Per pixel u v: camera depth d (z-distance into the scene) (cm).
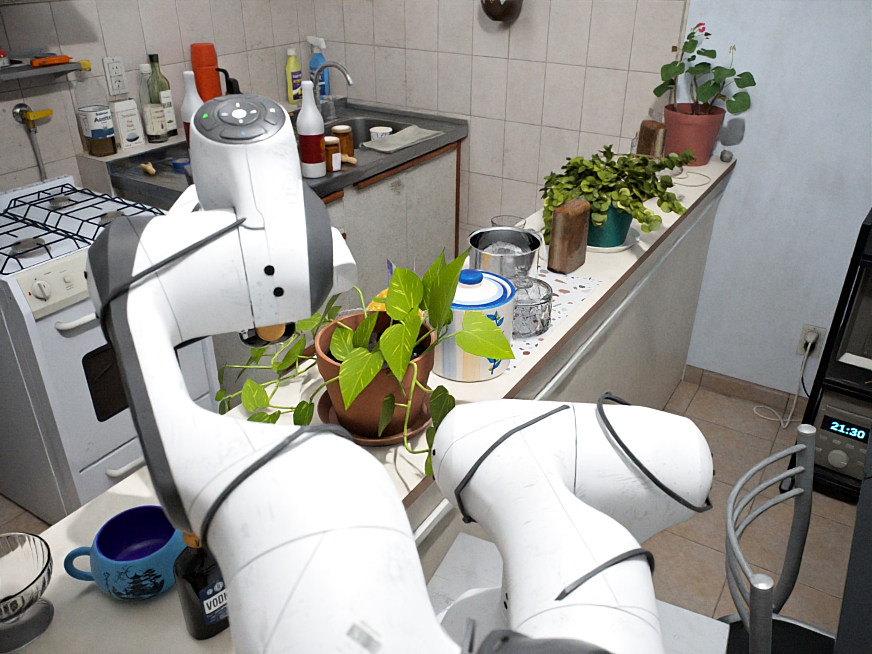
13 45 209.1
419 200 278.7
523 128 277.6
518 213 294.0
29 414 187.8
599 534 54.2
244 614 37.3
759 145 236.2
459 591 96.5
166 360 47.8
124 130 236.1
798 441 120.0
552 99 266.8
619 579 51.2
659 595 193.1
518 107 275.2
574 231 155.6
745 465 240.2
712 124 225.2
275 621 35.9
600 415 64.1
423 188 278.9
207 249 52.5
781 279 249.8
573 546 53.3
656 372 235.3
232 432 43.0
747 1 221.4
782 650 125.3
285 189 55.0
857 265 192.0
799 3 214.6
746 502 115.0
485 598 83.5
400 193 266.2
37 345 171.7
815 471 221.6
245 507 39.8
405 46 290.3
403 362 91.6
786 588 132.3
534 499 58.0
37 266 172.2
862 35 209.7
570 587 50.1
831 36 213.8
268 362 231.1
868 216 192.2
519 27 262.3
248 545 38.7
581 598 49.6
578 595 49.8
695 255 240.2
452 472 64.5
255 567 37.8
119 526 86.0
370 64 302.4
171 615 80.0
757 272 253.1
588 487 62.8
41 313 170.7
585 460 62.8
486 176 294.8
